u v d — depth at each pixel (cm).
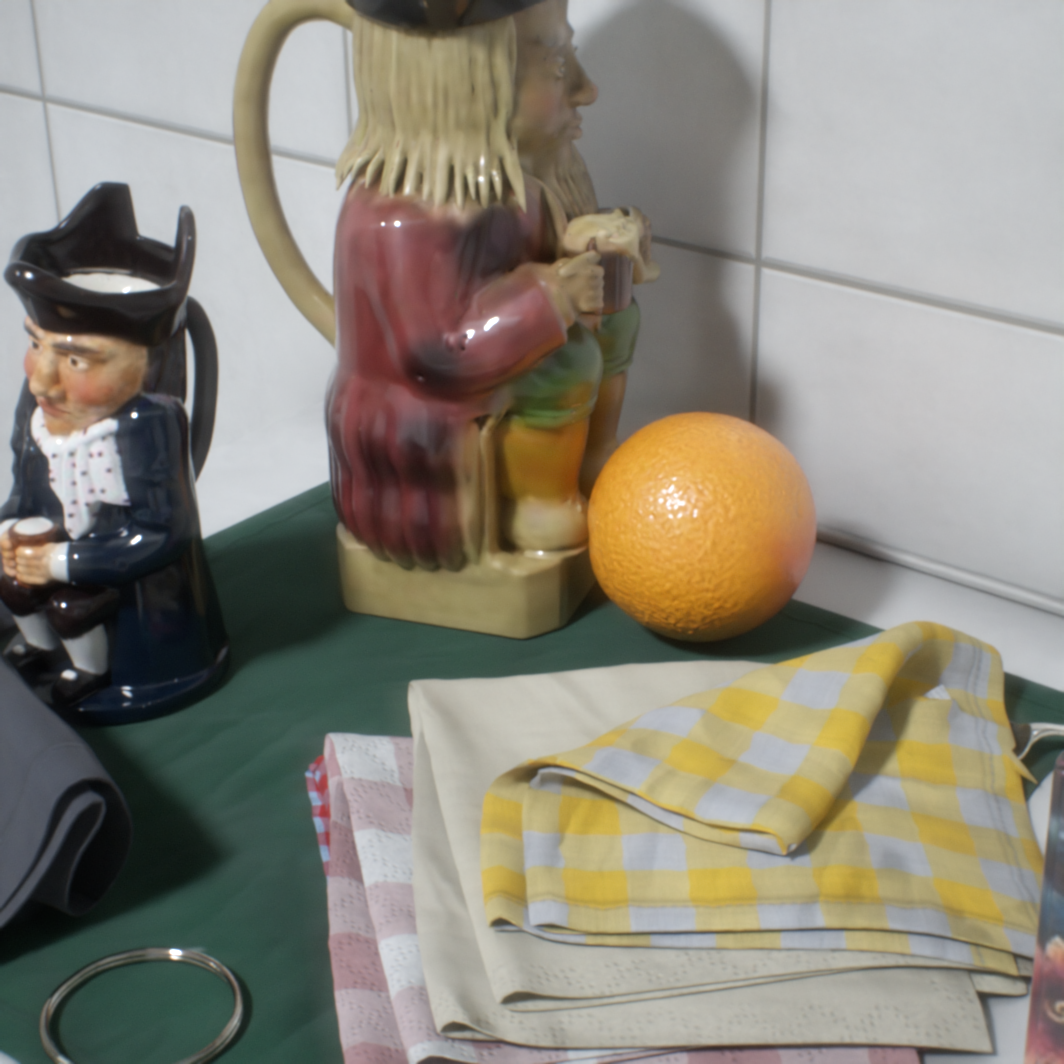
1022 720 61.8
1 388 104.4
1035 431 66.3
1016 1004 49.9
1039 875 54.3
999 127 63.2
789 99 67.7
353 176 62.4
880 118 65.8
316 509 75.9
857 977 49.2
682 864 52.4
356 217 62.0
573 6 72.0
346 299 63.1
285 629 67.5
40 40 92.0
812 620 67.6
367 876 52.6
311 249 85.5
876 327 68.8
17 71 93.9
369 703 63.1
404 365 61.8
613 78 72.1
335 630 67.4
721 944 49.8
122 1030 49.3
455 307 61.2
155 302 57.4
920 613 68.2
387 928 50.8
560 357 62.8
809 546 63.9
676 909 50.6
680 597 62.5
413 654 65.9
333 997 50.3
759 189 69.8
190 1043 48.7
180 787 58.9
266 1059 48.2
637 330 67.7
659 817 53.5
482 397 63.0
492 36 59.5
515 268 62.0
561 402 63.3
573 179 64.0
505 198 61.1
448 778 56.0
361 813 54.8
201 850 56.1
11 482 107.1
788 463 63.7
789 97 67.7
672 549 61.9
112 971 51.2
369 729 61.7
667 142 71.6
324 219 84.3
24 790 52.1
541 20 60.5
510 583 65.6
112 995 50.4
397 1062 46.6
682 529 61.7
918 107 64.7
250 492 77.6
